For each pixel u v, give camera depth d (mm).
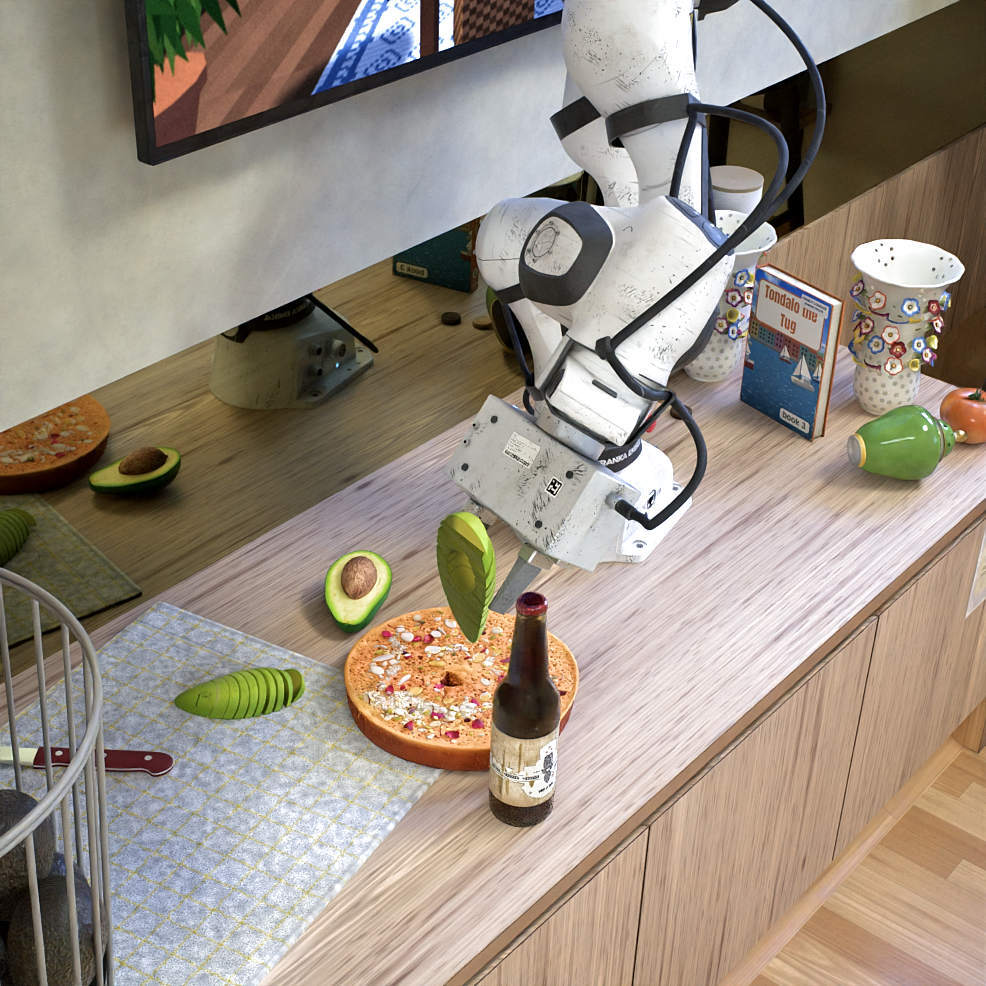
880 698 2008
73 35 1390
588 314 1290
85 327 1517
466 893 1457
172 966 1373
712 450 2098
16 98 1369
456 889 1461
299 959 1389
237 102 1471
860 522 1971
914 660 2058
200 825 1510
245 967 1375
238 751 1595
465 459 1337
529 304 1751
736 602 1829
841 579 1872
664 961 1765
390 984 1370
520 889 1463
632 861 1598
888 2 2515
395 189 1784
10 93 1363
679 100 1415
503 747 1481
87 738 1107
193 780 1559
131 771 1562
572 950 1565
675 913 1738
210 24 1414
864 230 2856
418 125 1775
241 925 1413
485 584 1291
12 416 1489
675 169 1377
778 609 1821
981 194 3211
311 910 1429
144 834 1498
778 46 2307
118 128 1463
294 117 1626
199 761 1581
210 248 1603
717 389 2230
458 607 1347
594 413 1227
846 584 1865
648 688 1701
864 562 1902
